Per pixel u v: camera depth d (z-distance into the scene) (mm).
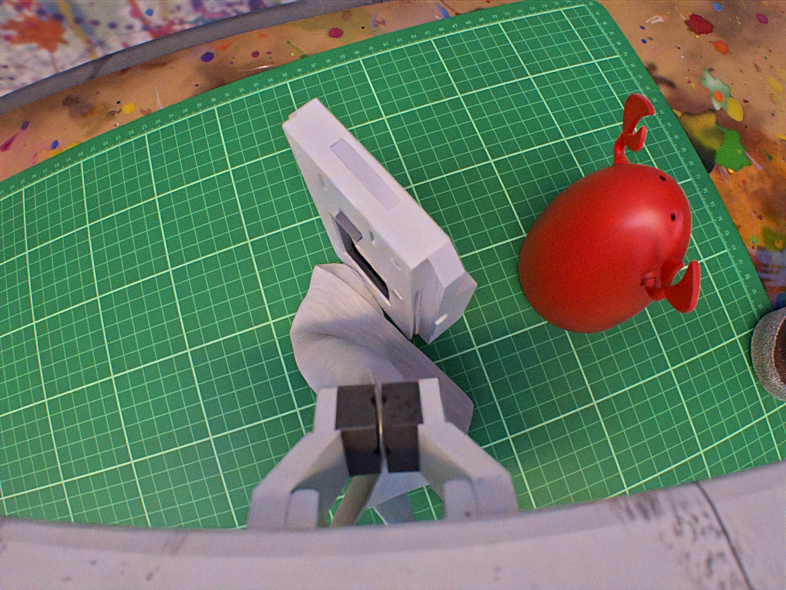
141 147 298
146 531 80
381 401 125
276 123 298
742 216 275
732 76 302
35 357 266
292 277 273
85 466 250
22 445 253
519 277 263
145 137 300
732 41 310
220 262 276
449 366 258
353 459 117
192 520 242
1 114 332
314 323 256
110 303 273
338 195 151
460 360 258
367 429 111
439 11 319
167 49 331
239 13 311
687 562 67
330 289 260
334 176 144
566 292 216
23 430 255
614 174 184
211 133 298
